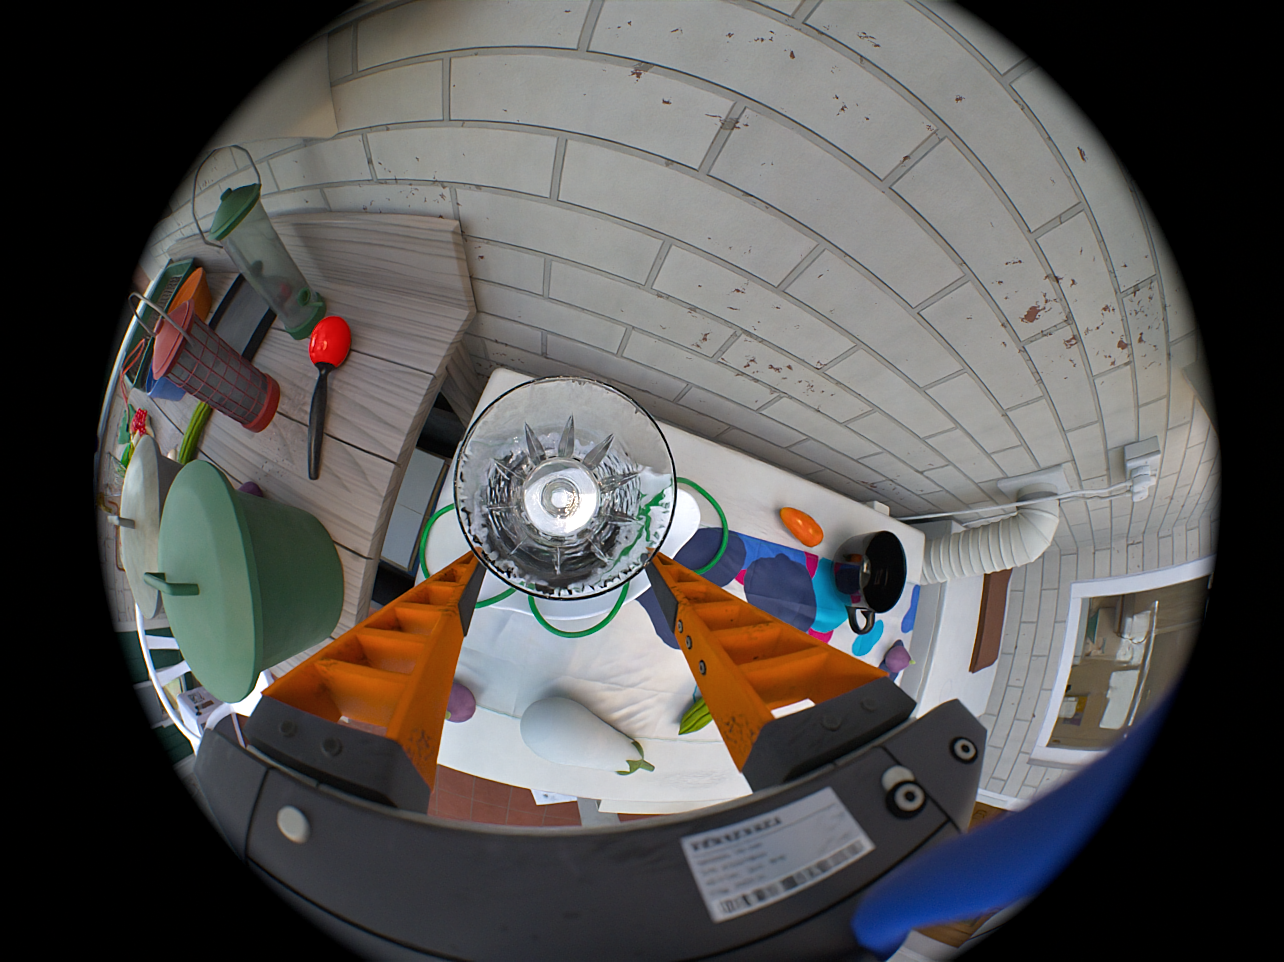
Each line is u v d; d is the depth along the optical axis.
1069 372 0.178
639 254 0.291
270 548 0.158
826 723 0.053
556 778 0.325
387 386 0.326
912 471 0.541
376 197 0.211
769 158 0.165
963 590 0.621
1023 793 0.291
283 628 0.154
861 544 0.426
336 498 0.287
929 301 0.226
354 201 0.207
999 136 0.055
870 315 0.275
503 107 0.139
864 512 0.535
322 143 0.106
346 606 0.270
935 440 0.424
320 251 0.238
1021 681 0.568
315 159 0.121
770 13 0.052
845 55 0.066
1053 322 0.151
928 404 0.359
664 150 0.179
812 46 0.068
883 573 0.471
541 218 0.260
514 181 0.217
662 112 0.146
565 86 0.126
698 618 0.097
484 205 0.244
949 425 0.377
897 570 0.448
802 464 0.667
